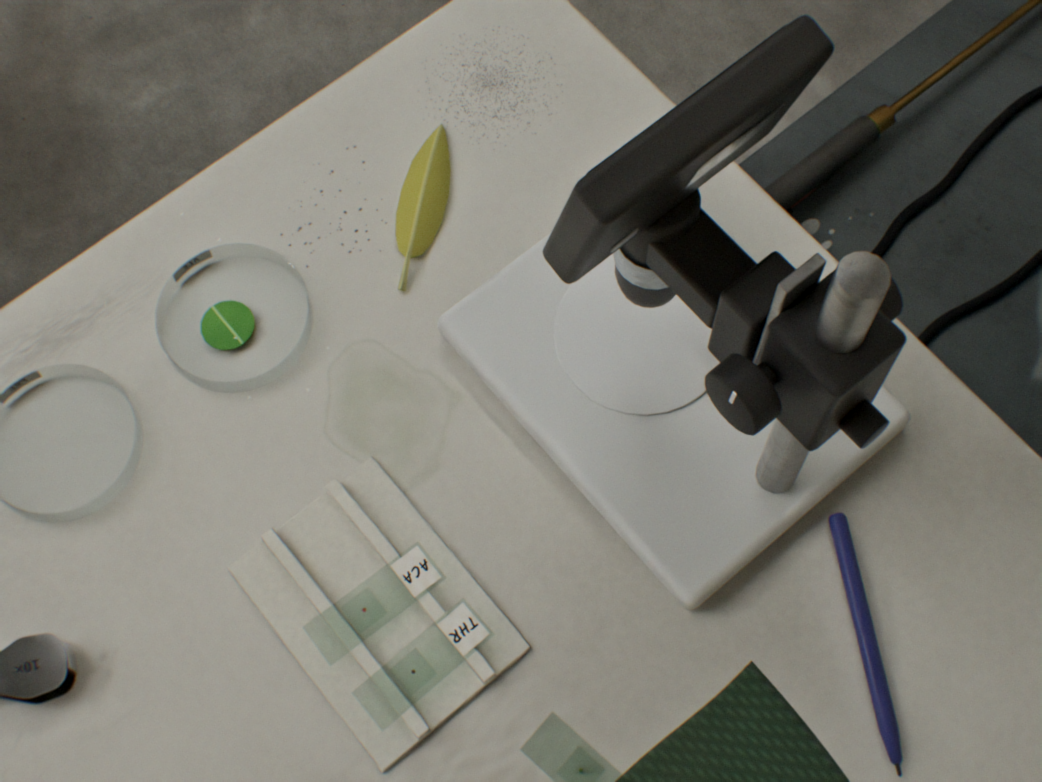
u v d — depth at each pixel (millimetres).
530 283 815
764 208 856
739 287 635
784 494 764
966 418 802
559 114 883
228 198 862
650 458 773
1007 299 1232
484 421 803
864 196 1273
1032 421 1187
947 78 1322
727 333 654
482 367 796
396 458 795
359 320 829
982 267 1244
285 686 746
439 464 794
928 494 784
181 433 802
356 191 863
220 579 769
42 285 840
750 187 862
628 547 774
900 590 763
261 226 854
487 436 800
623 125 880
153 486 790
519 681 746
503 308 809
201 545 776
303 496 787
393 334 825
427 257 845
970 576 766
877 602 761
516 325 805
